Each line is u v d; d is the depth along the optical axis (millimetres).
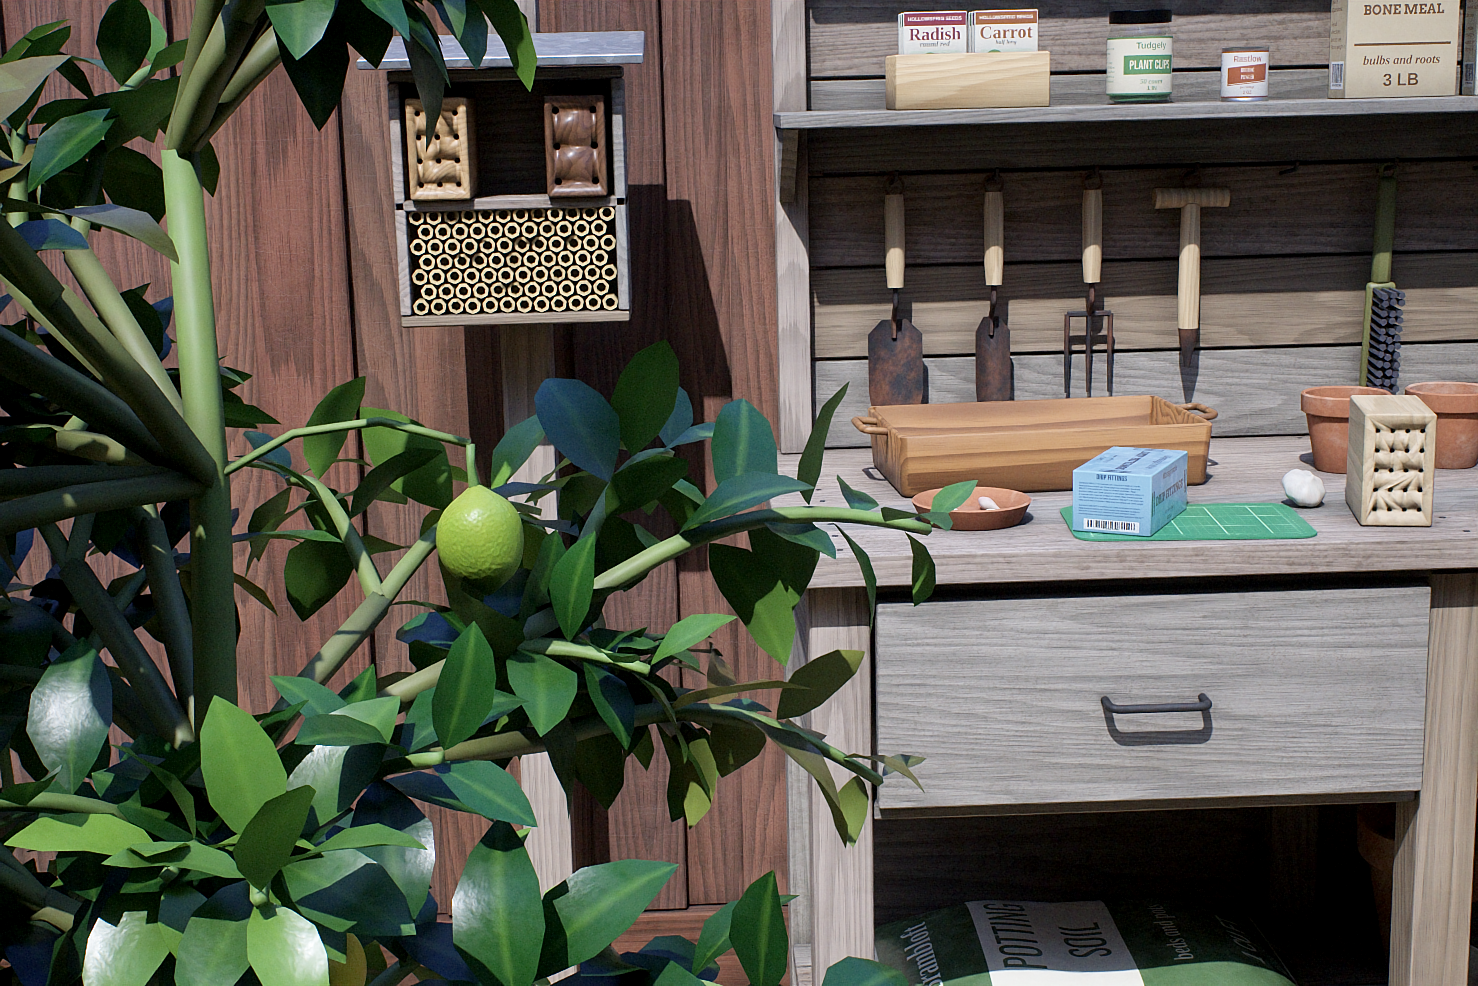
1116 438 2452
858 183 2711
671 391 1102
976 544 2195
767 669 3001
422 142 2529
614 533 1088
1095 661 2208
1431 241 2755
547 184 2547
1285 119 2714
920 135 2701
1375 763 2244
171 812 796
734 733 1129
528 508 1215
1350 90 2595
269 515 1201
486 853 807
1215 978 2504
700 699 1060
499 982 788
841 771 2249
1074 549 2164
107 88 2795
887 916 2923
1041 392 2778
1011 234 2733
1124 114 2525
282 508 1209
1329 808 2914
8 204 727
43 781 739
